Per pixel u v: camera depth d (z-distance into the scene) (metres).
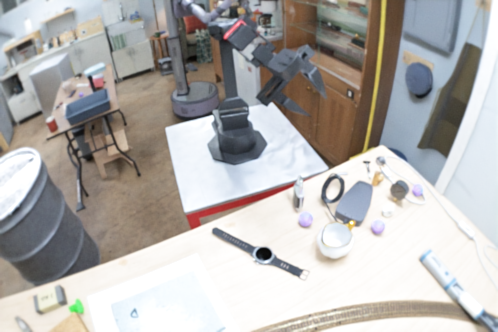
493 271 0.507
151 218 2.056
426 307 0.484
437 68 1.450
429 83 1.462
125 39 3.614
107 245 1.868
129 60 3.887
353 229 0.673
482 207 0.590
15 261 1.114
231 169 0.950
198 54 4.196
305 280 0.583
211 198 0.859
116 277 0.595
